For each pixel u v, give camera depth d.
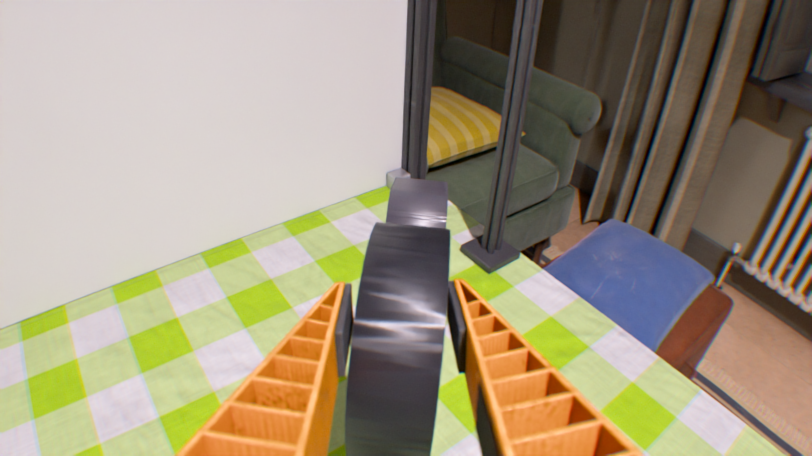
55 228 0.543
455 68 1.761
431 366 0.135
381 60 0.708
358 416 0.138
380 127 0.771
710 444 0.470
